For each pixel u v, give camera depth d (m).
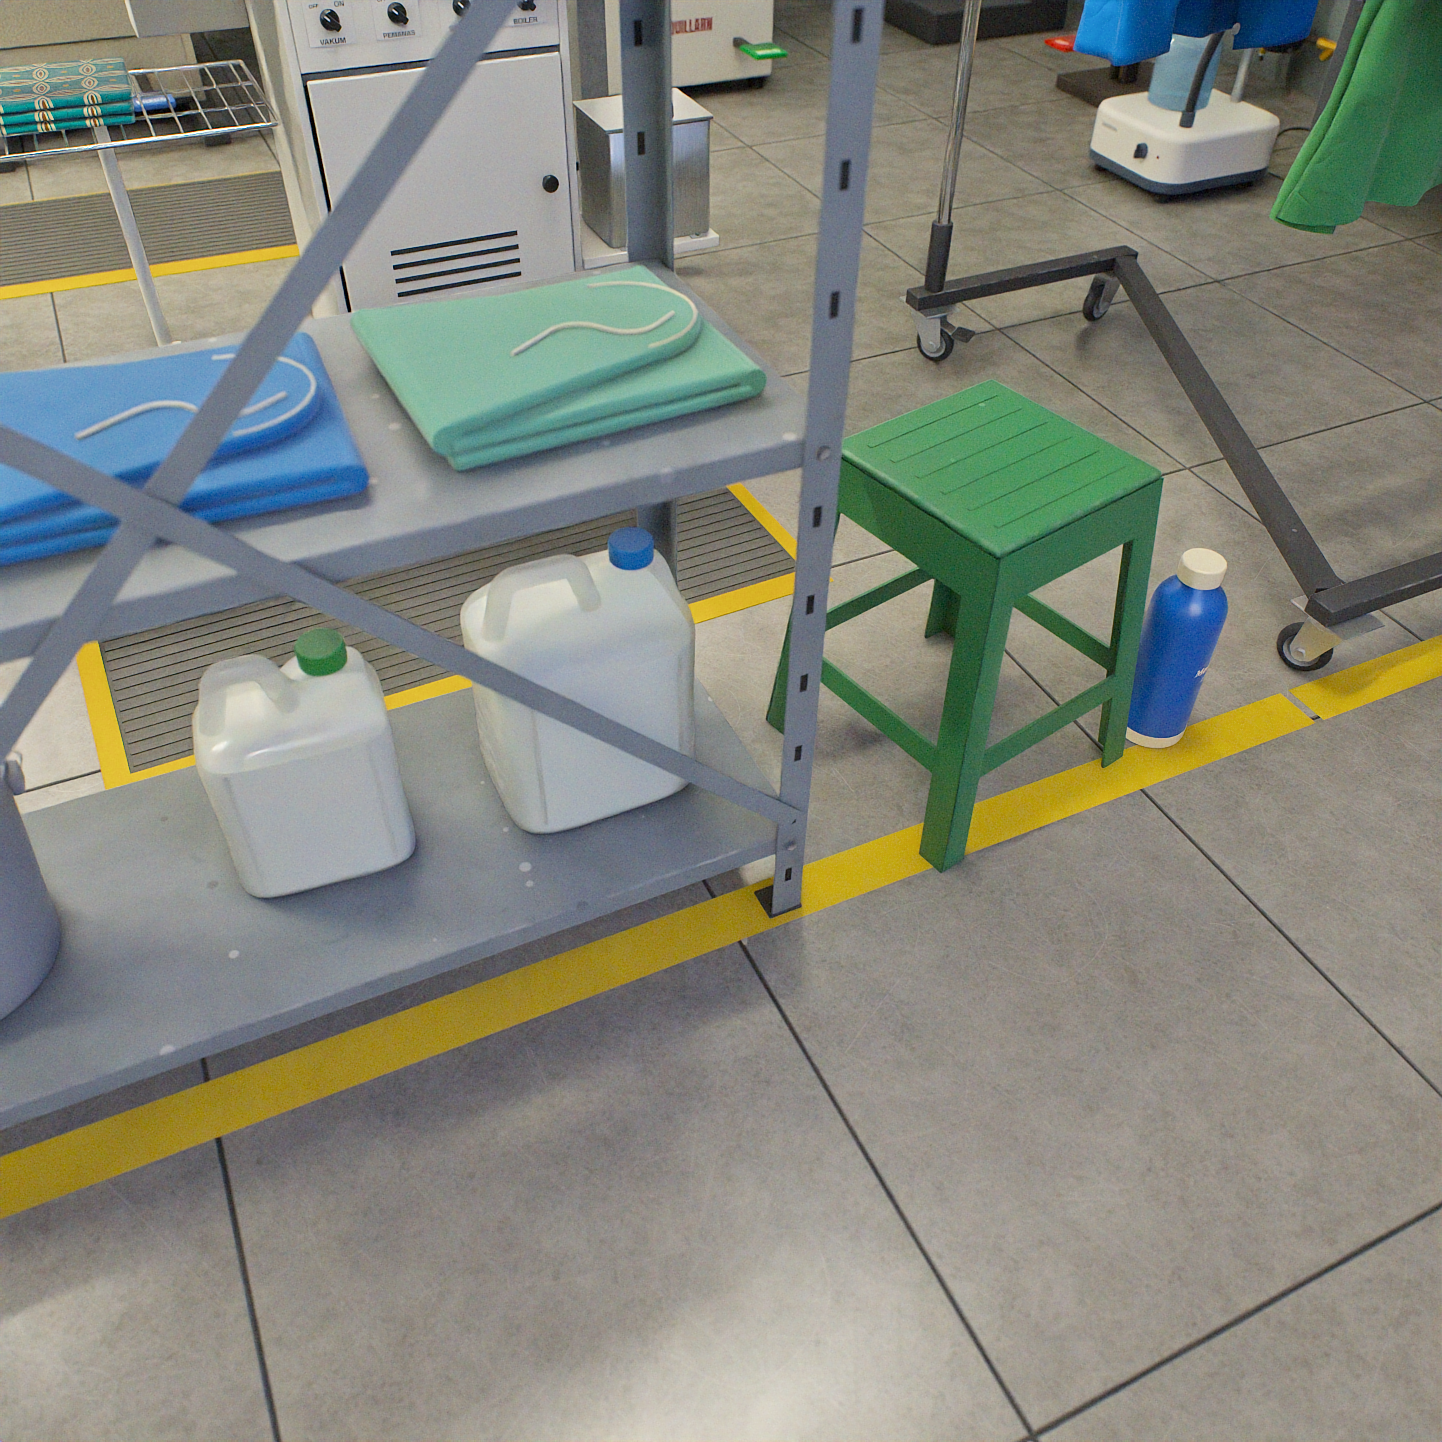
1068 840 1.615
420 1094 1.337
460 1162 1.282
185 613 0.923
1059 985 1.452
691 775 1.277
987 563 1.323
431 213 2.073
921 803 1.658
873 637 1.909
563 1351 1.150
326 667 1.215
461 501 0.994
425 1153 1.289
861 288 2.803
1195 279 2.865
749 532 2.086
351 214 0.792
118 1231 1.225
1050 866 1.583
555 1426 1.105
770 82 3.863
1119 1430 1.109
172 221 2.987
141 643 1.854
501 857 1.396
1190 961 1.479
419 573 1.987
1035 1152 1.300
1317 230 1.683
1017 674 1.851
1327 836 1.627
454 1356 1.146
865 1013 1.420
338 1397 1.119
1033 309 2.739
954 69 3.988
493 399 1.032
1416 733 1.772
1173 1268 1.214
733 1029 1.402
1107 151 3.260
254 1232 1.226
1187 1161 1.295
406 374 1.062
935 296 2.457
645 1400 1.121
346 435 1.017
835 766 1.706
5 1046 1.213
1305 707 1.808
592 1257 1.214
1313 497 2.211
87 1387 1.122
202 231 2.947
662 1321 1.171
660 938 1.491
